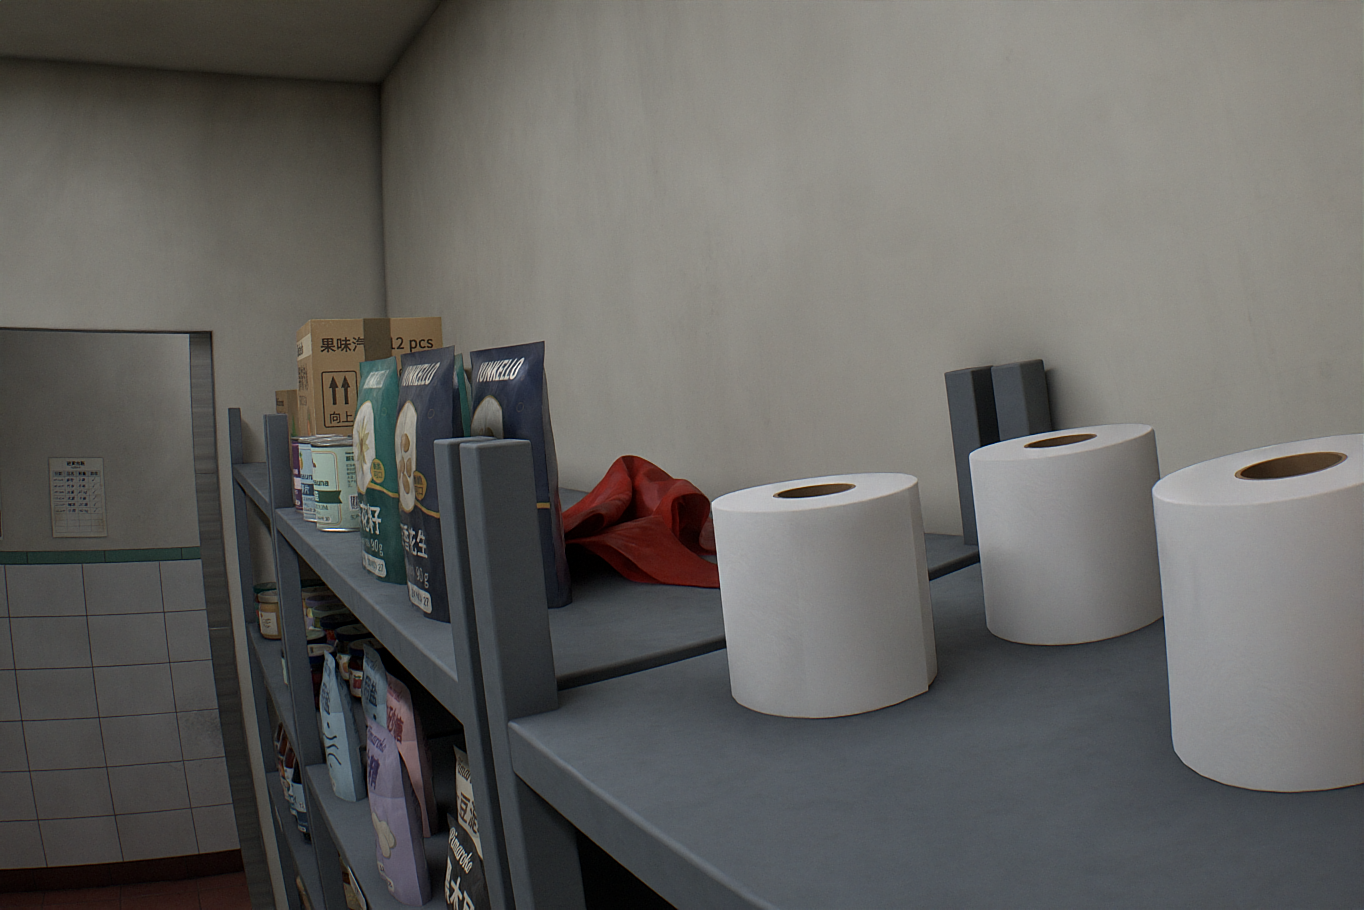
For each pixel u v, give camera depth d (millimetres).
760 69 1018
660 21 1216
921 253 792
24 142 2036
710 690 415
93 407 2950
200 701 2789
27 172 2022
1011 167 714
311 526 1038
